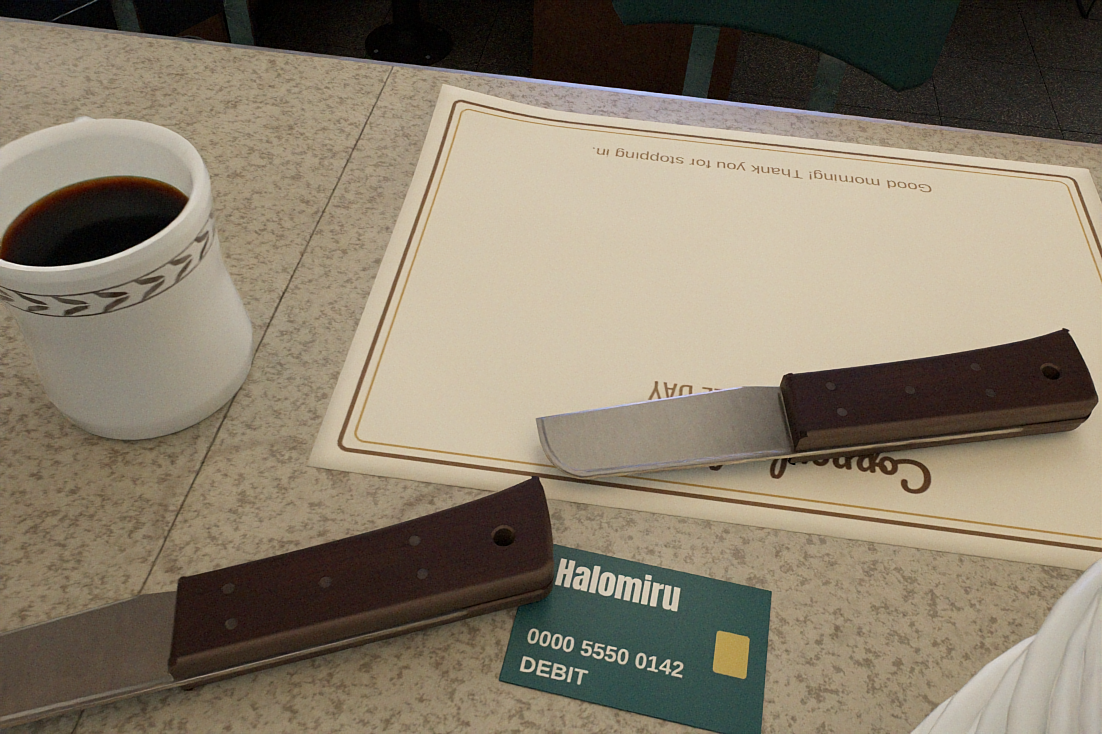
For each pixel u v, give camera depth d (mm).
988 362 379
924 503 360
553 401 386
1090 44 2713
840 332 417
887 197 481
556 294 427
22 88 518
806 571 339
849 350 410
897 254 453
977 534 352
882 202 478
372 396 385
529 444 372
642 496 357
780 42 2662
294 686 306
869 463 371
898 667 317
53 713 287
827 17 930
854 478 366
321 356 398
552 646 316
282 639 296
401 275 432
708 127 516
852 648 321
